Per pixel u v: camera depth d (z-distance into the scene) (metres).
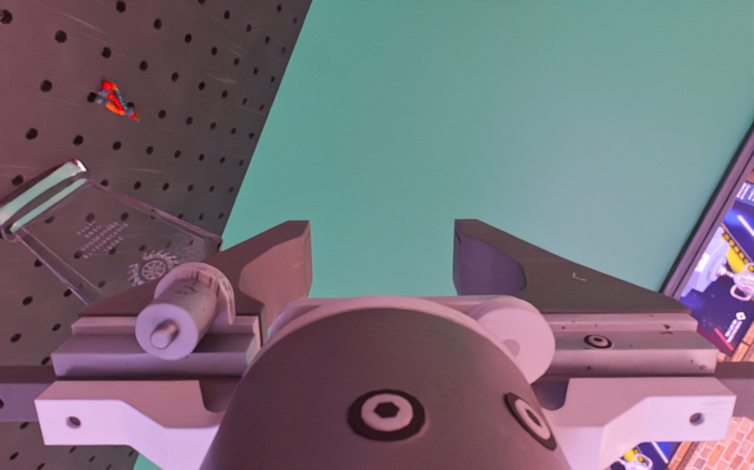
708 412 0.090
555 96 0.680
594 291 0.117
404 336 0.067
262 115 0.807
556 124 0.681
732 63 0.614
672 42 0.634
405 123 0.748
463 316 0.079
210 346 0.098
